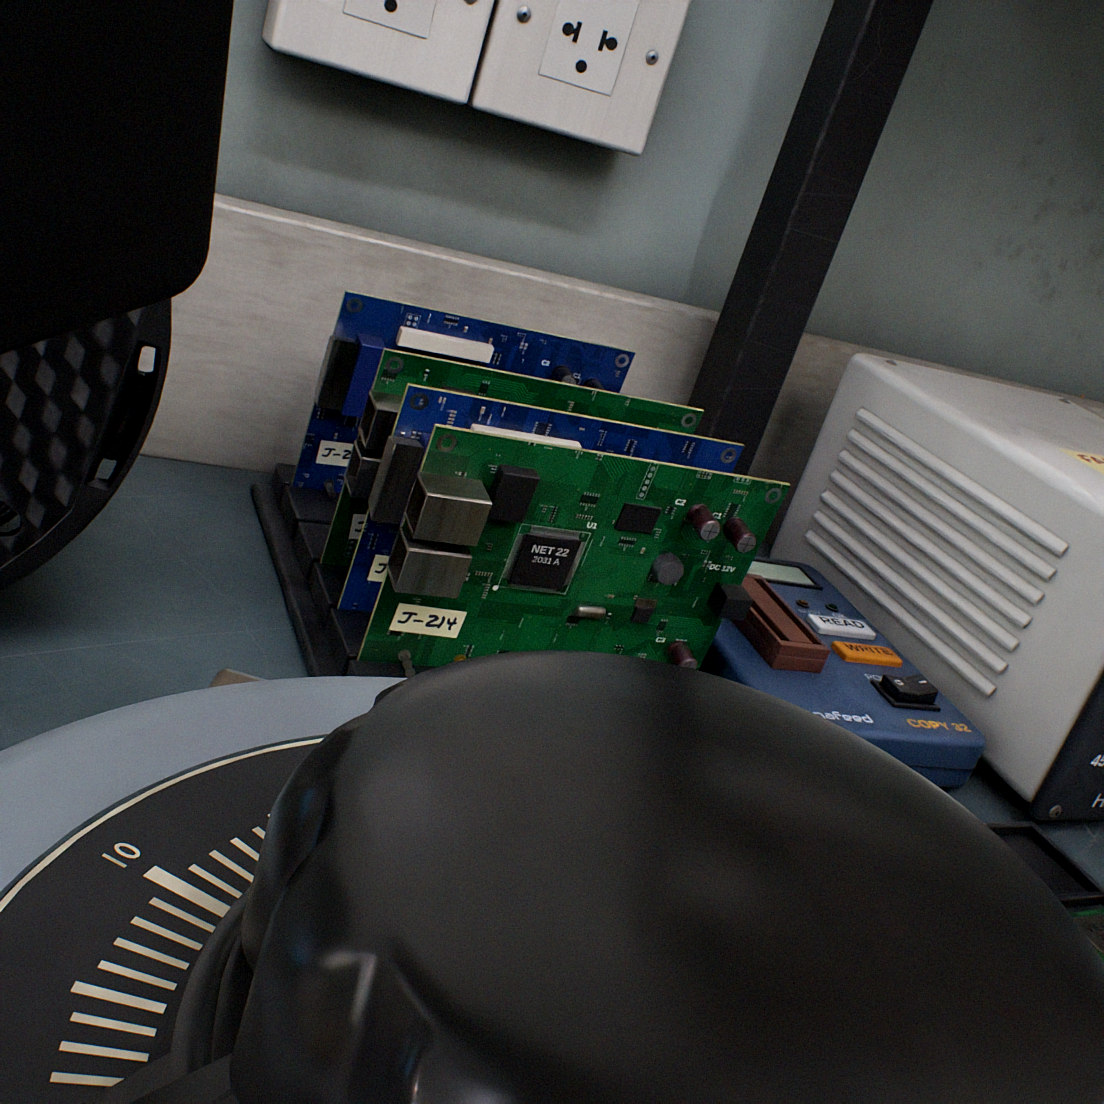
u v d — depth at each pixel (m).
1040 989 0.109
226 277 0.519
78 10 0.068
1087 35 0.646
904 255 0.670
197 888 0.143
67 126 0.071
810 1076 0.090
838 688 0.479
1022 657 0.484
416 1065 0.087
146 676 0.391
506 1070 0.086
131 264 0.081
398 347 0.498
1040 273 0.708
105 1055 0.119
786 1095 0.088
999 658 0.494
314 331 0.543
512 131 0.565
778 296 0.563
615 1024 0.090
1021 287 0.708
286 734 0.175
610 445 0.432
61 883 0.137
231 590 0.457
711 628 0.451
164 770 0.160
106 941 0.131
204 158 0.082
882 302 0.680
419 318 0.494
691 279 0.632
